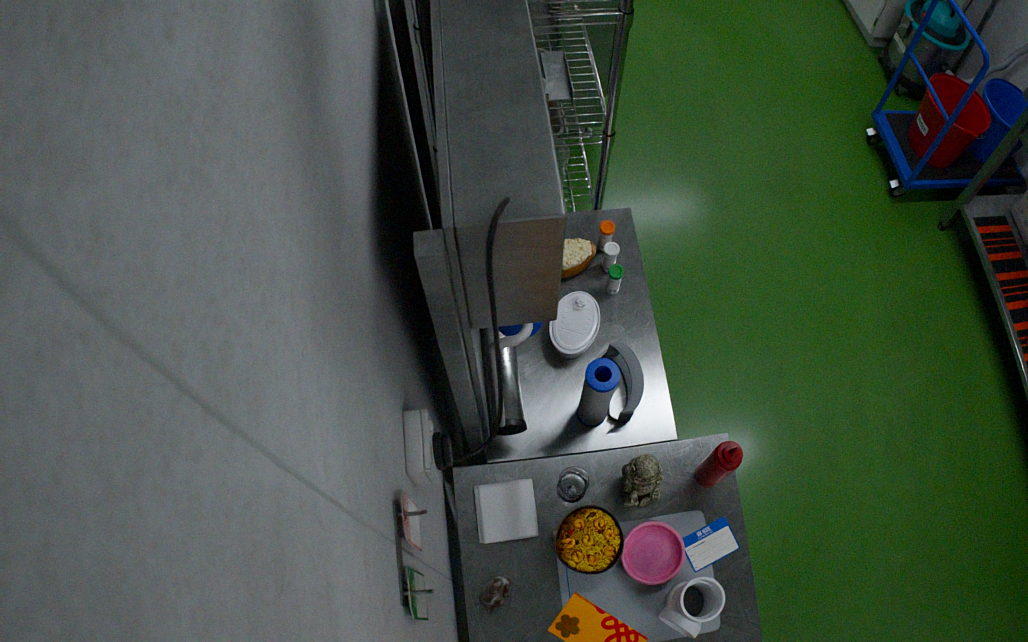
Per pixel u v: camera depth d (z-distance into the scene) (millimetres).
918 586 2001
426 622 870
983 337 2403
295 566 378
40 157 168
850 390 2324
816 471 2202
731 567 1256
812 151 2787
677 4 3186
